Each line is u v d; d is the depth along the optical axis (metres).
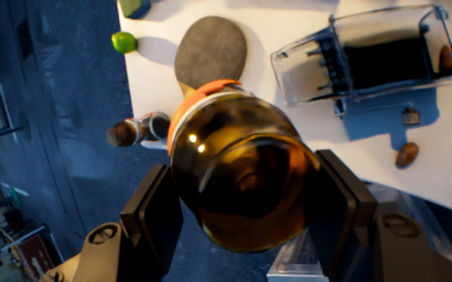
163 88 0.458
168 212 0.086
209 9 0.293
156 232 0.074
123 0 0.342
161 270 0.080
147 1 0.334
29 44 1.729
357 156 0.286
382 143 0.247
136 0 0.328
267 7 0.239
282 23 0.243
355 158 0.290
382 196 0.643
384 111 0.221
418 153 0.203
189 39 0.346
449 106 0.142
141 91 0.500
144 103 0.515
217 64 0.345
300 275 0.465
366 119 0.247
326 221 0.060
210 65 0.354
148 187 0.074
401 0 0.106
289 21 0.235
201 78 0.380
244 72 0.334
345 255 0.051
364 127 0.255
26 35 1.675
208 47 0.335
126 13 0.360
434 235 0.312
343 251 0.052
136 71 0.473
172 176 0.091
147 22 0.376
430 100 0.161
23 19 1.536
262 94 0.338
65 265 0.068
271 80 0.314
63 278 0.063
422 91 0.163
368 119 0.245
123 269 0.055
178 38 0.364
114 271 0.050
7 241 4.222
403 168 0.239
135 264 0.068
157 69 0.437
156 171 0.084
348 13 0.172
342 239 0.051
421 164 0.214
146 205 0.067
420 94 0.168
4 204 4.839
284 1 0.217
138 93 0.509
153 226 0.072
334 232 0.054
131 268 0.068
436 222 0.333
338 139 0.294
